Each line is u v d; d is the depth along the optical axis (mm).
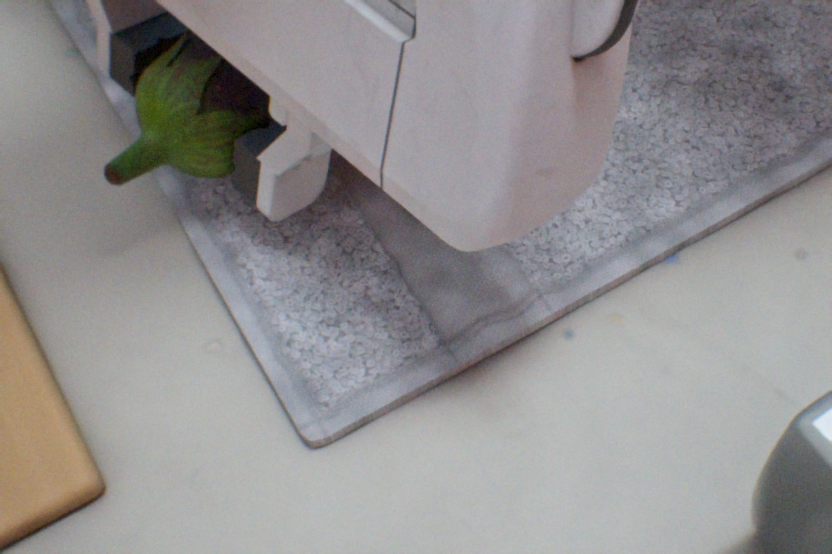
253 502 340
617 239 369
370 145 295
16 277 372
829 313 363
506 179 275
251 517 338
